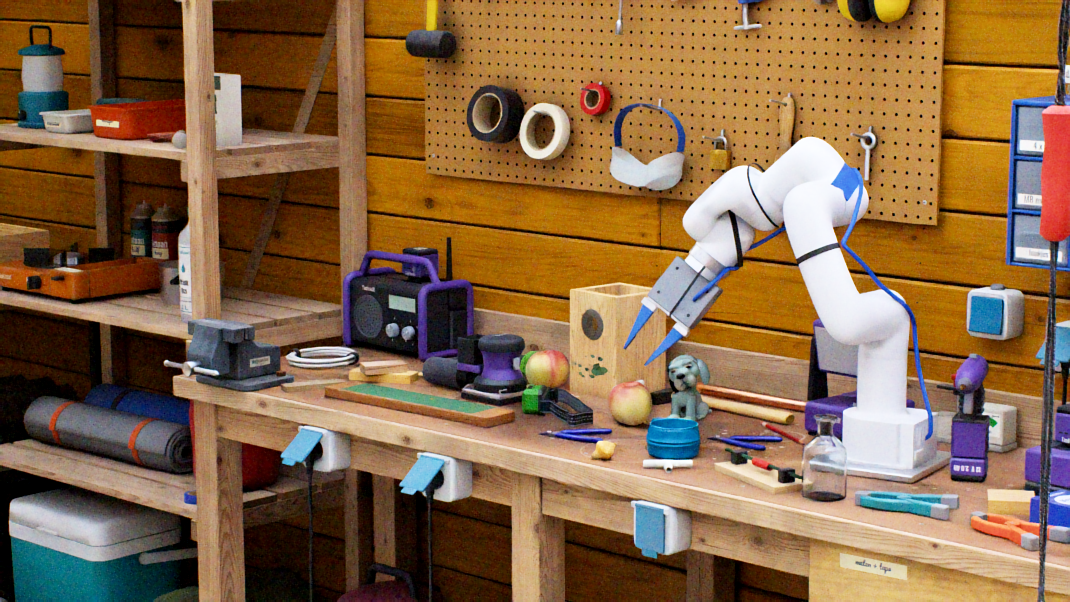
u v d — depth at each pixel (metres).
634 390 3.959
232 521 4.494
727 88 4.142
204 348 4.283
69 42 5.570
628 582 4.505
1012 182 3.591
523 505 3.866
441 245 4.753
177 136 4.640
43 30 5.638
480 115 4.534
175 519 5.212
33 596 5.263
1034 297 3.784
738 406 4.060
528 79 4.485
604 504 3.743
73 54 5.565
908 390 3.954
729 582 4.268
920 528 3.298
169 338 5.447
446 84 4.646
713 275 3.819
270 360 4.369
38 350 5.837
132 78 5.429
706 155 4.197
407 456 4.064
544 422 4.011
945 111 3.854
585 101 4.350
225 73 5.170
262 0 5.049
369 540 5.016
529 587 3.882
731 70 4.131
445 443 3.920
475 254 4.686
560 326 4.514
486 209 4.646
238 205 5.201
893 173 3.915
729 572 4.264
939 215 3.889
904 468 3.604
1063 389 3.684
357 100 4.833
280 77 5.039
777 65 4.057
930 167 3.861
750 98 4.109
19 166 5.788
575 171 4.429
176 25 5.273
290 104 5.027
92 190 5.585
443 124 4.668
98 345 5.611
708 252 3.809
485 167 4.599
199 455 4.478
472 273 4.699
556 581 3.897
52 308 4.973
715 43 4.148
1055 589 3.110
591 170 4.400
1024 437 3.804
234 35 5.130
